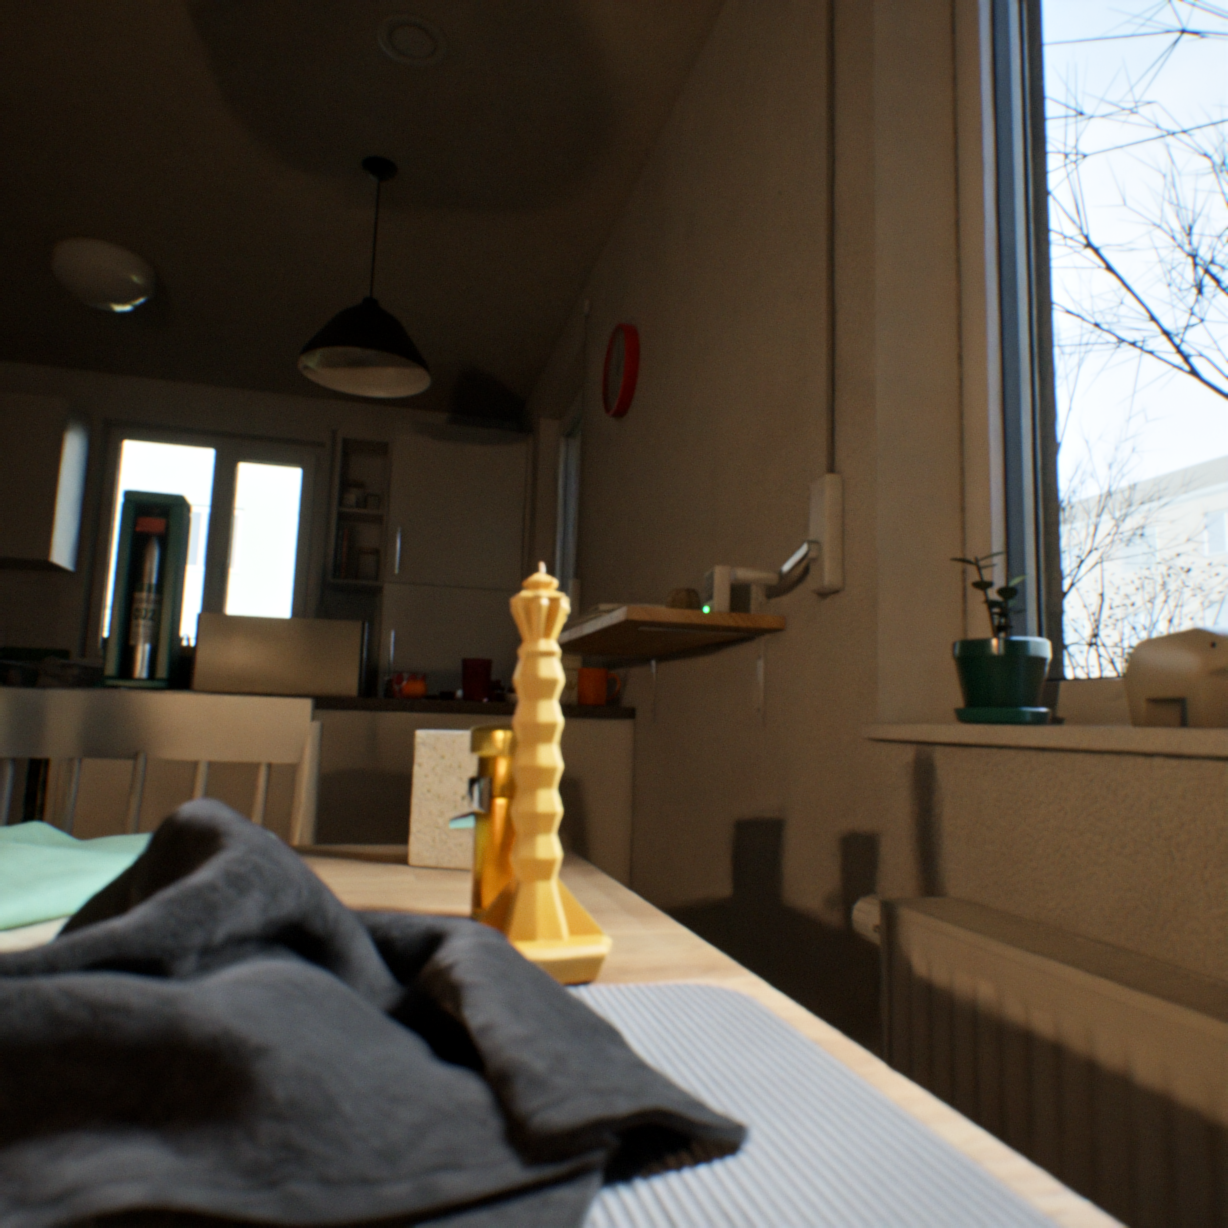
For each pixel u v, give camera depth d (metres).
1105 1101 0.622
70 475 3.853
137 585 2.000
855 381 1.267
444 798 0.716
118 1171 0.187
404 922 0.384
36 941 0.449
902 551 1.192
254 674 2.041
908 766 1.084
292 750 1.036
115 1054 0.212
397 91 2.209
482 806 0.512
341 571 4.085
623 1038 0.314
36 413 3.737
